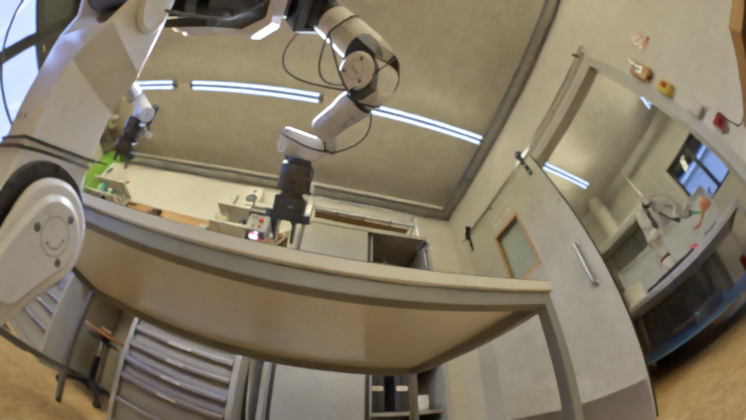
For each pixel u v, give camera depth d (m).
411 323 0.502
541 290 0.423
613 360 0.697
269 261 0.335
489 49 1.957
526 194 1.777
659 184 1.995
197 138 2.643
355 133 2.702
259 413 0.944
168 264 0.369
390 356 0.744
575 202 3.376
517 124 2.053
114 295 0.643
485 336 0.563
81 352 0.679
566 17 1.247
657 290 0.927
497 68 2.088
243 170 3.015
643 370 0.489
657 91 0.614
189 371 0.823
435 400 1.341
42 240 0.079
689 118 0.430
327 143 0.569
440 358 0.740
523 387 1.250
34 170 0.071
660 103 0.612
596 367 0.783
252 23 0.403
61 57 0.075
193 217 2.249
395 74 0.468
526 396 1.184
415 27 1.876
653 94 0.649
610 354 0.732
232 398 0.801
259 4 0.343
